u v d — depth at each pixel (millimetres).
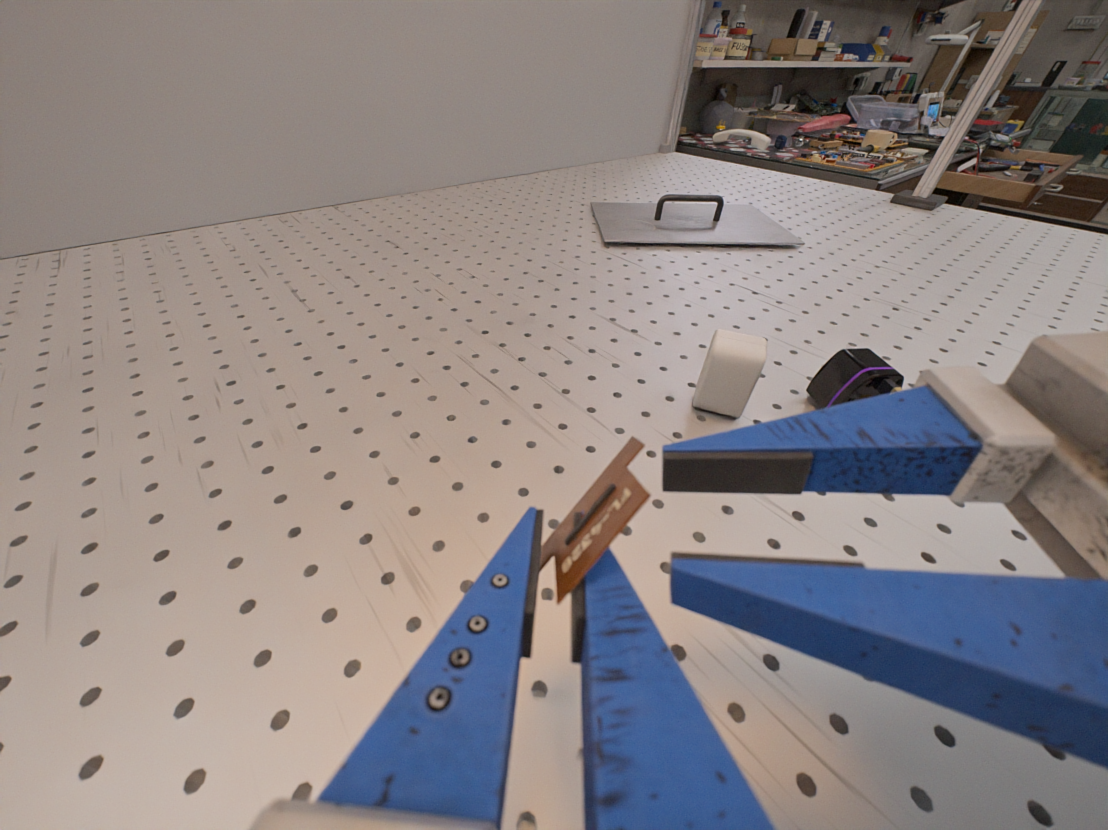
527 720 144
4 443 237
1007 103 3420
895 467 90
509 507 210
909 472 91
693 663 158
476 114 662
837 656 69
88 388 277
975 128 1915
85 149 431
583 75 745
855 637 64
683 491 104
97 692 151
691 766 53
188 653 158
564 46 695
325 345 321
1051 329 361
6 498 209
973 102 577
